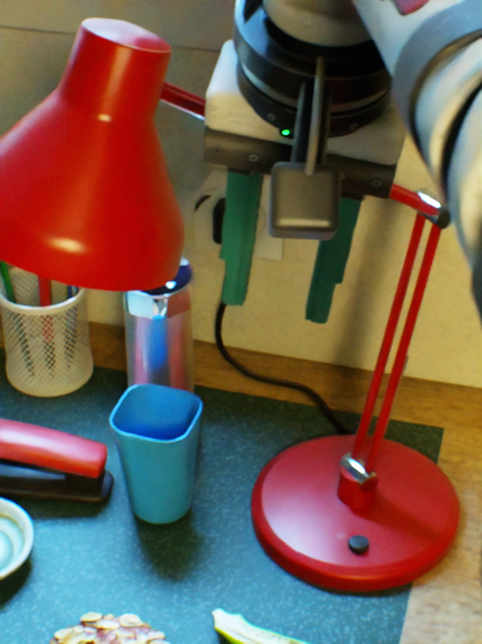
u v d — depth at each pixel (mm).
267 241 1044
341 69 435
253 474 961
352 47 433
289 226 394
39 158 598
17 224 587
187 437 854
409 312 835
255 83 446
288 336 1105
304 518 891
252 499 915
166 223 629
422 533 883
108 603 827
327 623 822
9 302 992
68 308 1000
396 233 1025
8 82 1037
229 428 1011
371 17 293
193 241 1076
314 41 425
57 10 991
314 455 958
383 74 433
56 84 1027
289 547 866
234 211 522
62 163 596
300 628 817
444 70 246
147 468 863
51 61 1017
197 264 1088
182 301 882
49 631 799
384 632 817
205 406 1036
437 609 838
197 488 942
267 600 839
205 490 940
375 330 1080
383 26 283
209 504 926
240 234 531
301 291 1077
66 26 997
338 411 1039
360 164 474
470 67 236
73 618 812
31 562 857
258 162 482
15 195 593
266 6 434
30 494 915
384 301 1062
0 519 878
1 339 1107
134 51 597
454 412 1045
